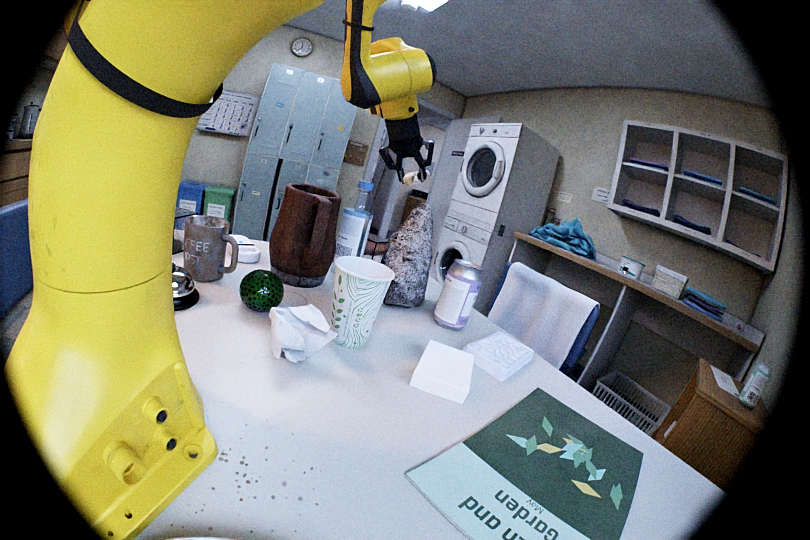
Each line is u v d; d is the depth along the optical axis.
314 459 0.192
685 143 1.165
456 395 0.312
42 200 0.059
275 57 2.353
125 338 0.106
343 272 0.345
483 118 2.954
